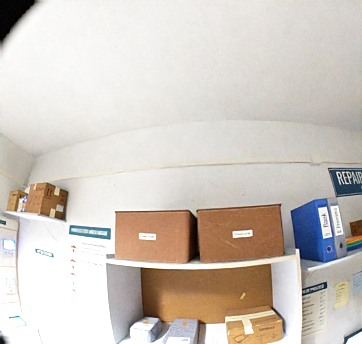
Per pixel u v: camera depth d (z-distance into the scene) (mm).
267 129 1160
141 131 1169
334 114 1045
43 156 1148
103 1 237
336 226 607
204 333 587
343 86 755
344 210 920
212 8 405
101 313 672
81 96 720
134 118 1056
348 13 274
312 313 684
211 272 800
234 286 770
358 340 450
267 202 951
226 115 1136
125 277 627
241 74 787
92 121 973
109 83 708
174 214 608
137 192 979
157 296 742
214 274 796
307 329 644
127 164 1058
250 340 459
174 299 740
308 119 1149
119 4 288
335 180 1000
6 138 634
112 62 581
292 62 673
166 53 617
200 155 1072
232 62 707
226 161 1025
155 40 531
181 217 605
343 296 702
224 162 1023
